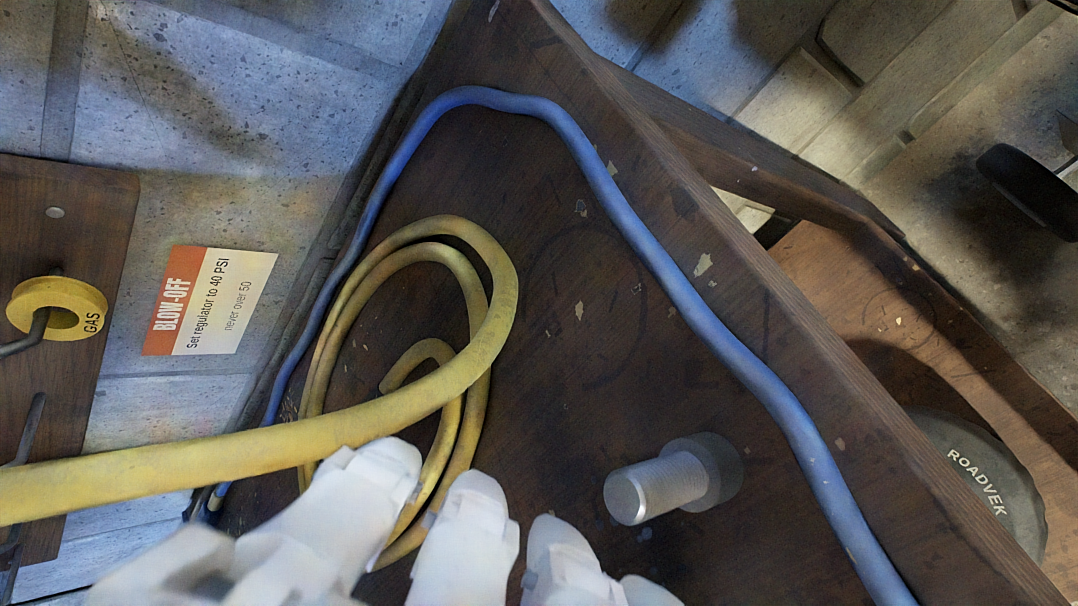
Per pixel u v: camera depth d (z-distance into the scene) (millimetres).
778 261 904
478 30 381
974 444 652
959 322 729
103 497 138
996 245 874
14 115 341
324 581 56
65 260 409
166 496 792
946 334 739
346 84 422
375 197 455
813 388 215
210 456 152
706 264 250
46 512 133
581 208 306
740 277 238
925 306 757
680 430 256
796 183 618
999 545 183
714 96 624
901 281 779
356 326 492
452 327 388
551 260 321
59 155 375
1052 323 824
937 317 747
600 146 298
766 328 229
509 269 302
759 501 228
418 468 111
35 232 382
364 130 461
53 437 555
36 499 131
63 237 394
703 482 220
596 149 300
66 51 331
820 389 213
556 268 318
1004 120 873
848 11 612
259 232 495
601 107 298
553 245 320
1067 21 825
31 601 872
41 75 332
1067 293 813
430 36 425
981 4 715
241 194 457
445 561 75
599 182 282
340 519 70
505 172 354
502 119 358
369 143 477
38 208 370
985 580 175
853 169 950
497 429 349
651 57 536
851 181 976
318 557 59
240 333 584
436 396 205
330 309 533
